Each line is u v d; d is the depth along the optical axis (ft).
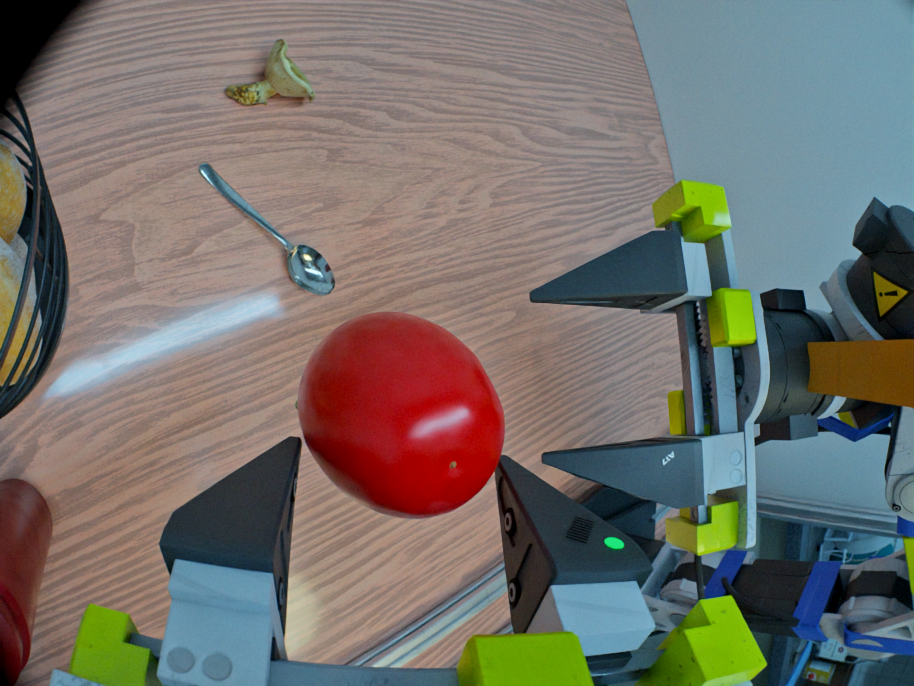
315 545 1.206
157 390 0.925
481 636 0.301
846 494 2.149
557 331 1.762
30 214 0.652
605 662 0.369
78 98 0.679
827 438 2.157
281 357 1.128
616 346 2.001
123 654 0.254
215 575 0.295
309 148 1.116
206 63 0.885
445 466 0.417
